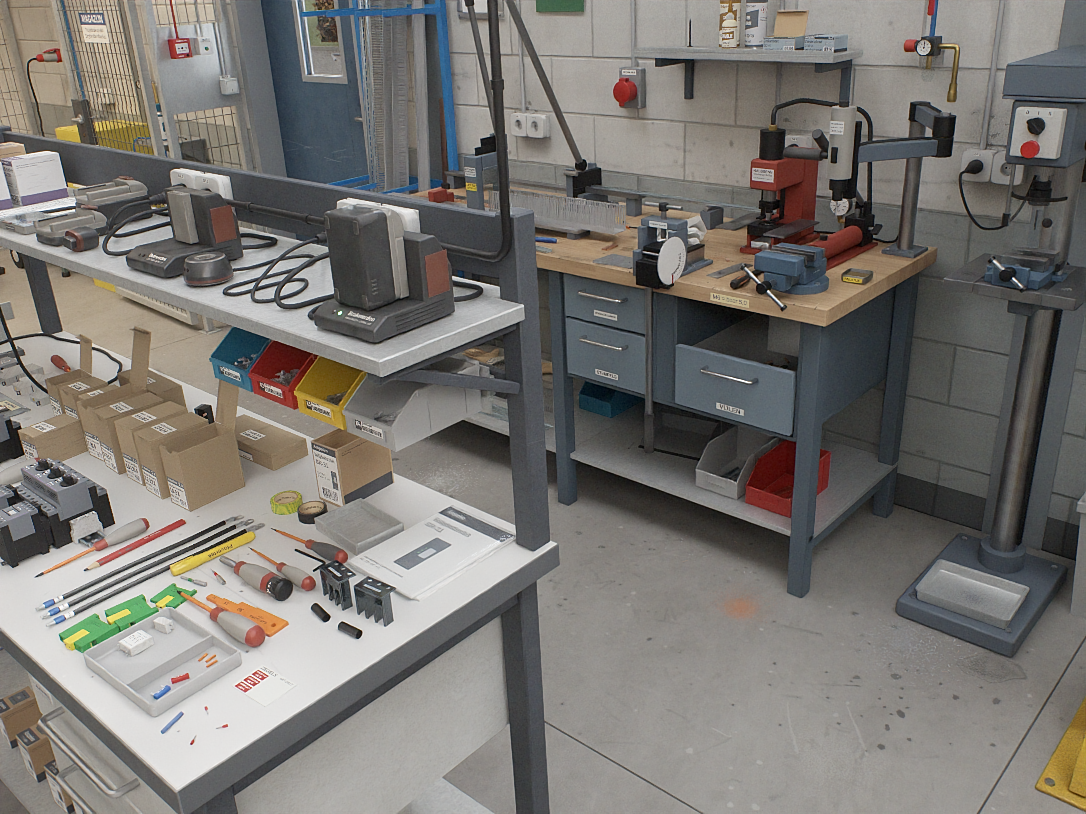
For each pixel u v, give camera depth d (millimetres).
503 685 1661
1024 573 2868
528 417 1427
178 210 1579
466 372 1400
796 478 2761
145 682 1265
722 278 2760
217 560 1537
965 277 2414
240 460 1852
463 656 1561
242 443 1853
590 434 3503
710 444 3129
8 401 2156
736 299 2646
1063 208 2463
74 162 2155
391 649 1318
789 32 2962
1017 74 2209
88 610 1430
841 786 2240
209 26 4885
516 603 1548
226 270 1496
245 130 5169
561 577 3048
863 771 2278
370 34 4211
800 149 2518
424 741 1540
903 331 3015
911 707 2463
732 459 3265
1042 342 2607
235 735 1181
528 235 1333
